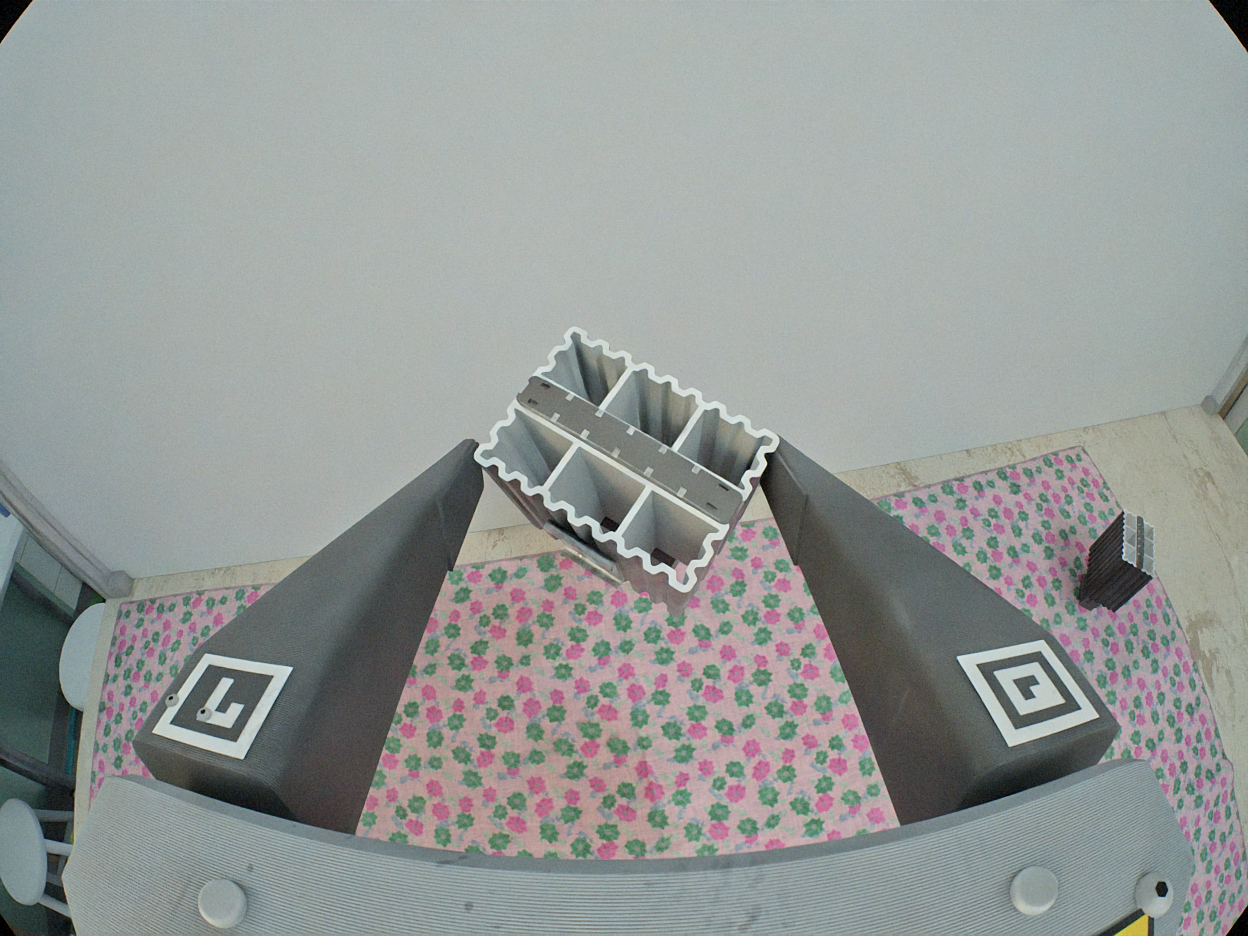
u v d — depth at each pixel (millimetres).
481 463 159
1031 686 62
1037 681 63
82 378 336
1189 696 387
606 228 358
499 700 486
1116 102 269
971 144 320
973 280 425
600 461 160
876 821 393
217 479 469
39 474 397
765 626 517
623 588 551
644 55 267
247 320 352
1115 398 602
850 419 551
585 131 302
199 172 255
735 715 467
